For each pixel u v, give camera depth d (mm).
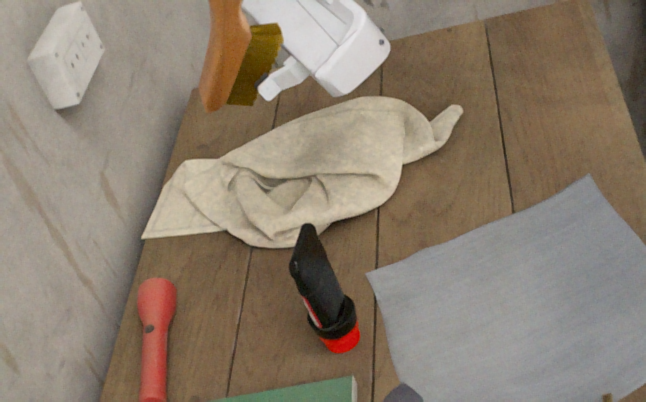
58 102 1061
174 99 1438
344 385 889
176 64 1473
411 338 926
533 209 1012
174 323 1053
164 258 1150
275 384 936
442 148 1145
